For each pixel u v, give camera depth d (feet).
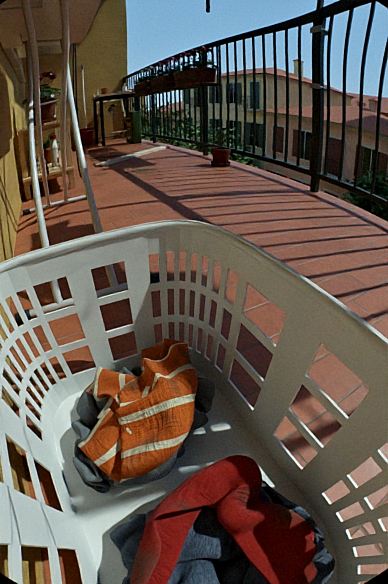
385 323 2.068
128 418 1.136
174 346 1.420
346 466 0.865
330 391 1.605
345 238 3.378
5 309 1.237
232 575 0.741
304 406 1.538
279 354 1.185
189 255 1.551
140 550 0.705
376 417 0.765
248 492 0.880
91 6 2.129
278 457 1.238
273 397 1.245
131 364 1.735
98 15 9.673
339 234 3.473
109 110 11.849
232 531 0.790
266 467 1.240
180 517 0.869
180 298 2.417
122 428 1.134
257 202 4.410
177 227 1.498
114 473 1.016
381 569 0.752
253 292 2.466
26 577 0.680
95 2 2.060
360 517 0.751
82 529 0.930
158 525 0.833
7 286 1.233
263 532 0.786
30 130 2.414
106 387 1.375
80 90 11.657
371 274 2.683
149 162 7.339
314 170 4.841
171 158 7.728
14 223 3.710
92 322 1.532
